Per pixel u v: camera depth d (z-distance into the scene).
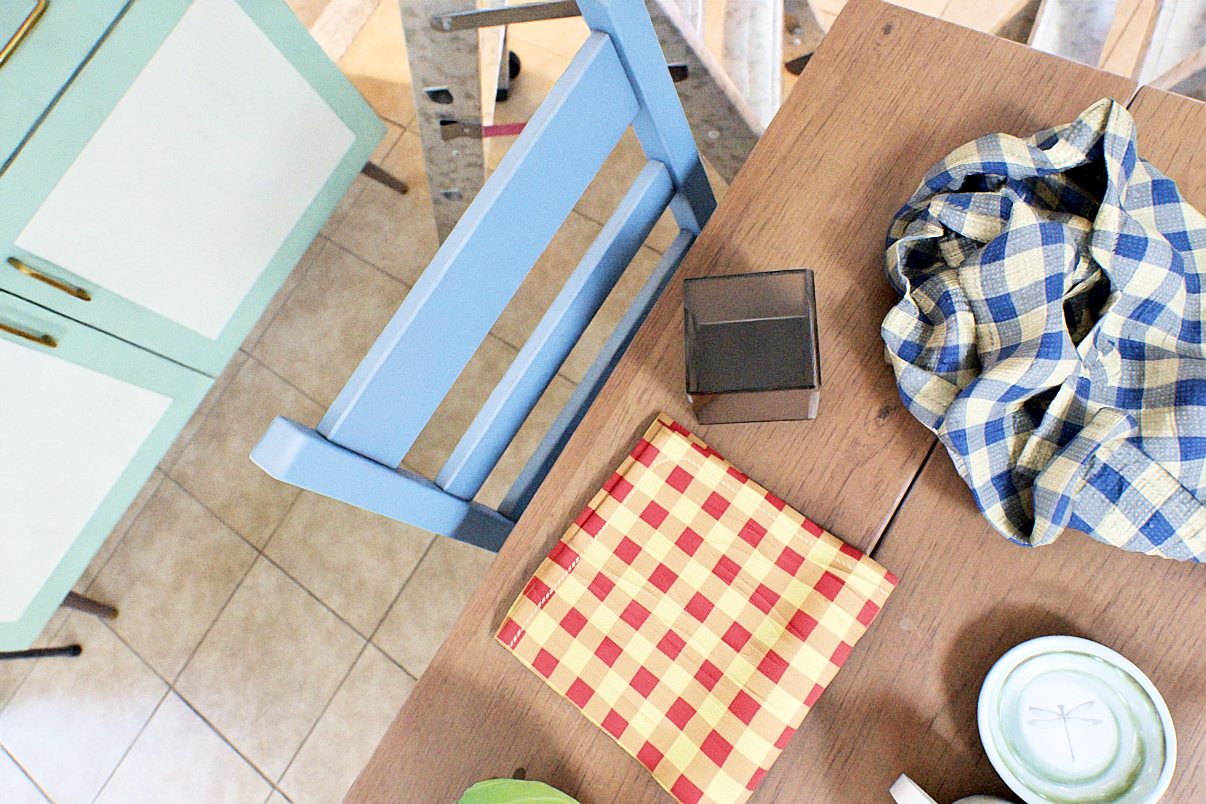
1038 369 0.414
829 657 0.445
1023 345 0.428
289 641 1.383
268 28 1.116
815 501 0.491
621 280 1.419
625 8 0.488
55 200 0.985
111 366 1.171
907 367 0.457
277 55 1.148
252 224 1.260
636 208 0.622
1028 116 0.525
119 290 1.120
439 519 0.589
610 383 0.544
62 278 1.043
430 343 0.500
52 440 1.147
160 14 0.983
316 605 1.390
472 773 0.496
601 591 0.497
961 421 0.427
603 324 1.404
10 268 0.981
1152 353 0.444
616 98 0.535
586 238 1.459
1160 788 0.391
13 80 0.886
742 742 0.443
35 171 0.951
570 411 0.704
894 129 0.545
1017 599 0.449
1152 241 0.425
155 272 1.154
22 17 0.864
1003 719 0.426
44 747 1.442
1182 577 0.433
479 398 1.423
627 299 1.406
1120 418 0.401
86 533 1.285
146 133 1.041
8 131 0.906
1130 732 0.411
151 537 1.510
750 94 1.127
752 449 0.509
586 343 1.402
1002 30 1.175
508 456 1.379
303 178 1.303
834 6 1.468
